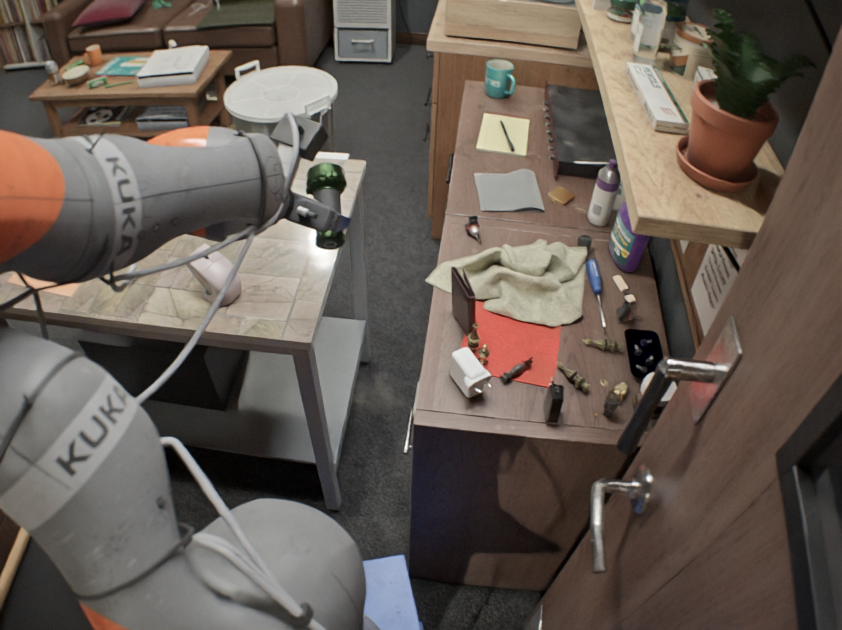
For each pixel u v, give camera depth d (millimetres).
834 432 343
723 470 505
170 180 541
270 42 3112
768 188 691
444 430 989
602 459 1004
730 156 643
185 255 1267
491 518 1223
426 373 1057
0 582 807
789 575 351
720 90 625
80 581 366
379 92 3399
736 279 541
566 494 1111
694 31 859
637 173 691
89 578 363
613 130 785
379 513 1702
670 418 679
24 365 362
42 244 397
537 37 1865
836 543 338
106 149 492
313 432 1371
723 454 512
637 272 1250
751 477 447
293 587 436
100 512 363
